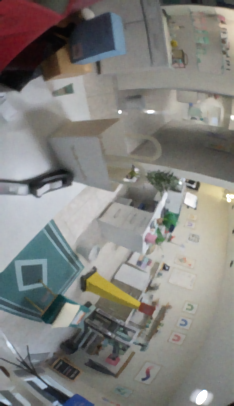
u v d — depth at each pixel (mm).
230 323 1699
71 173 517
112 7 628
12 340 1057
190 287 3397
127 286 3314
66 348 2020
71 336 2440
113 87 1688
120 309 2883
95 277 2326
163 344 2370
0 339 893
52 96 401
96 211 2203
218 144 2713
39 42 208
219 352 1327
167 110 4131
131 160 357
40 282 1479
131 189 3029
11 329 1073
